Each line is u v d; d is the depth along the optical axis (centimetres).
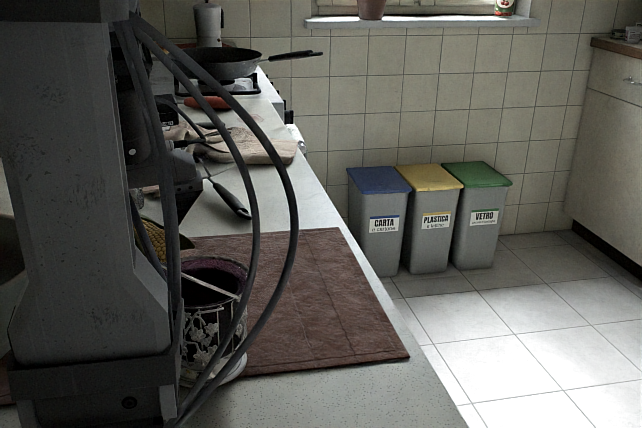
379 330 61.9
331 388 54.2
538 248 280.9
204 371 36.5
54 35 25.3
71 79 26.2
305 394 53.4
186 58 31.2
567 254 276.0
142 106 32.9
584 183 276.0
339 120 252.1
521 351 209.9
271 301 37.5
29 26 24.9
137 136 59.5
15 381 32.0
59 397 33.2
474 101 261.7
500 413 182.1
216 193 94.7
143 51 61.0
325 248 78.0
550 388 192.8
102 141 27.9
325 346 59.3
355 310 65.2
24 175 27.7
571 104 272.3
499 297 241.5
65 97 26.5
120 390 33.9
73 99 26.6
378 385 54.7
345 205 268.3
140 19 29.7
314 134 252.2
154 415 35.5
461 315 229.4
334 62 242.1
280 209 89.6
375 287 70.0
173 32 224.9
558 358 206.8
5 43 25.0
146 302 32.7
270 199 92.9
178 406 36.1
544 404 186.0
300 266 73.6
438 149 267.1
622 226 253.8
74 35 25.4
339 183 263.4
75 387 32.8
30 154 27.3
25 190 28.1
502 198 248.3
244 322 53.5
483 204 247.6
